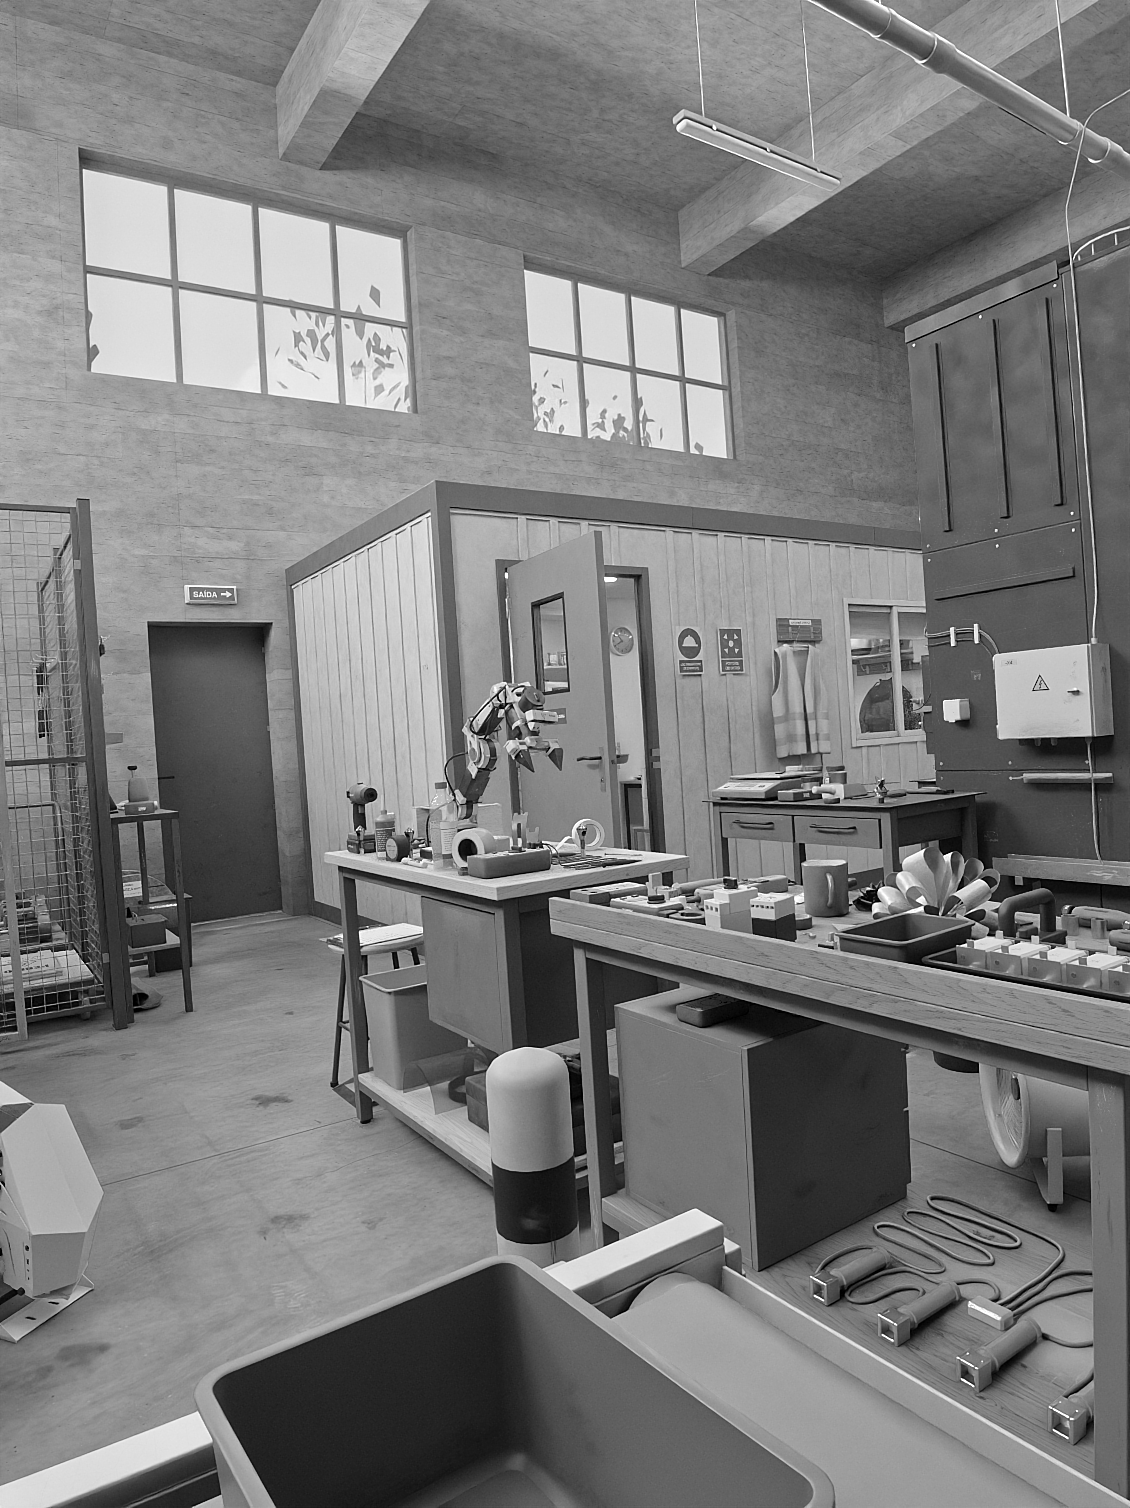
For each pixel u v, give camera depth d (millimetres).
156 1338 1862
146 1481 441
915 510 10714
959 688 3591
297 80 6381
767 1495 322
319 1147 2767
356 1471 408
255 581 6653
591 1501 407
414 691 5141
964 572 3539
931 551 3651
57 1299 2008
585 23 6339
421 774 5135
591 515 5248
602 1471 400
